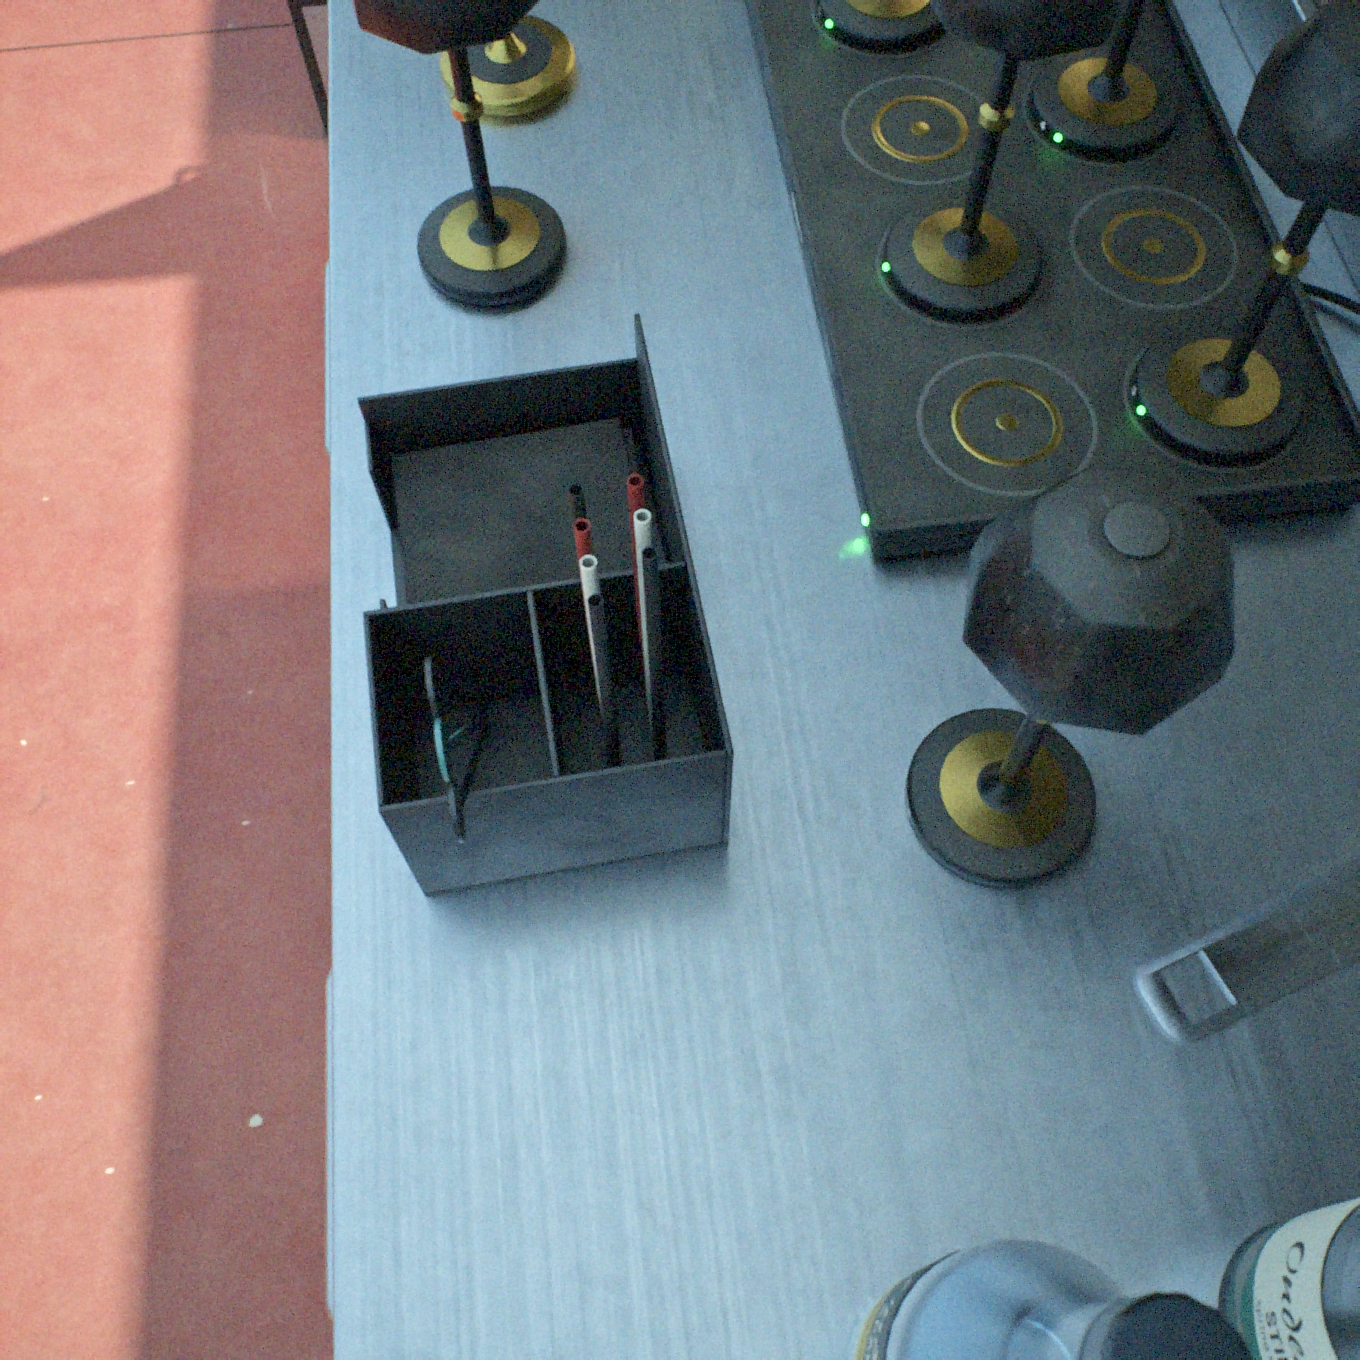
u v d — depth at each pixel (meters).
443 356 0.785
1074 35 0.605
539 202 0.825
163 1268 1.406
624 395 0.710
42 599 1.787
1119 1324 0.275
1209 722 0.671
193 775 1.667
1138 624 0.440
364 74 0.899
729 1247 0.561
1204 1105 0.586
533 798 0.555
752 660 0.690
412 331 0.794
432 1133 0.583
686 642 0.654
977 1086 0.590
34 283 2.049
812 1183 0.572
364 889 0.635
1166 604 0.440
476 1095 0.591
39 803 1.651
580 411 0.715
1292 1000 0.606
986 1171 0.574
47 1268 1.407
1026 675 0.467
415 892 0.634
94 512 1.851
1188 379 0.726
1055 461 0.722
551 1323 0.548
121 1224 1.426
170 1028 1.522
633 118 0.877
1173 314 0.769
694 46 0.909
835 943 0.621
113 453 1.898
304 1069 1.499
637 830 0.607
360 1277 0.557
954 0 0.605
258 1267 1.405
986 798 0.634
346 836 0.647
